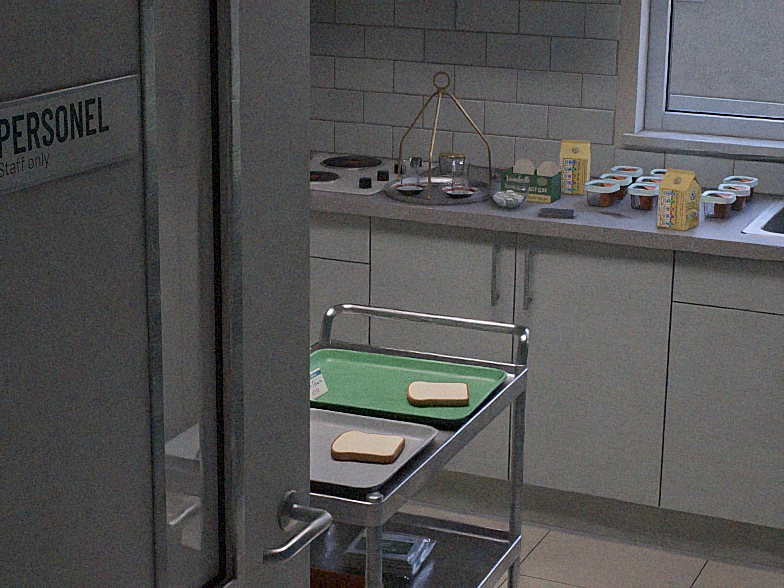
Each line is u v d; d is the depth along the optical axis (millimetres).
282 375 1956
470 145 4928
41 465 1520
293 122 1903
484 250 4356
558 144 4810
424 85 4944
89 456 1592
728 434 4192
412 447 2762
